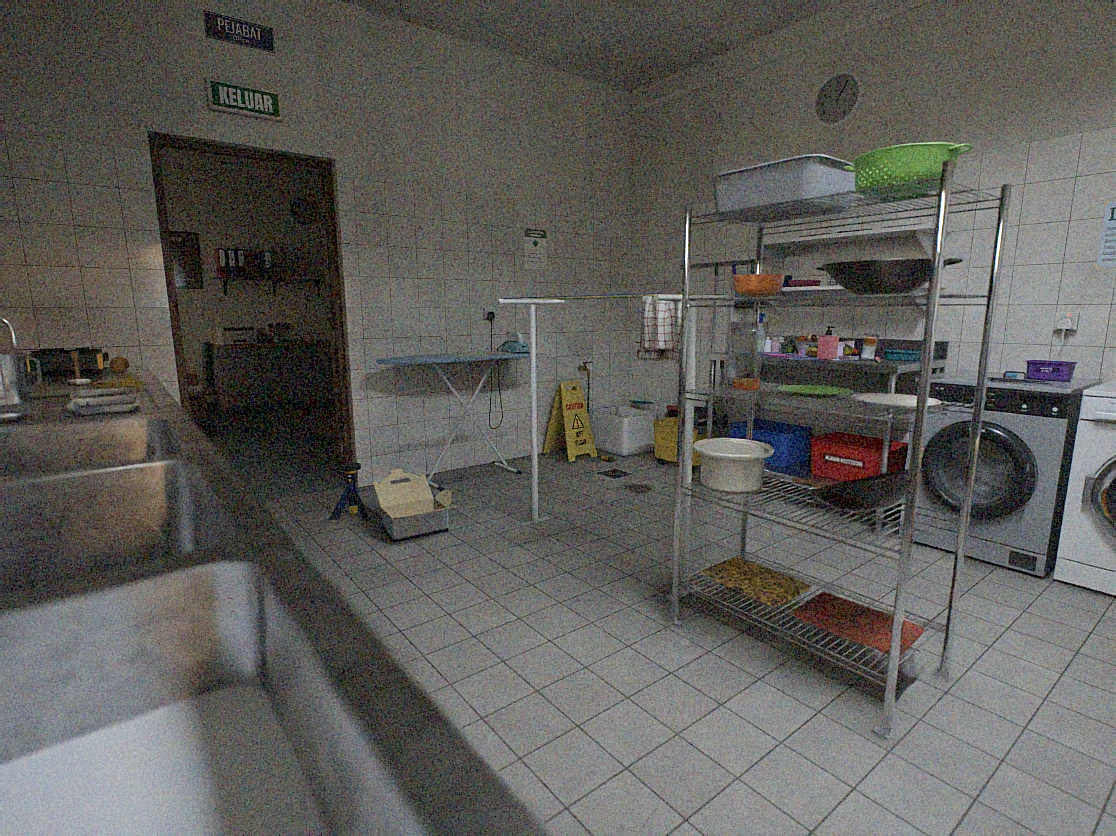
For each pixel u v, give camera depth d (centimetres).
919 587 250.3
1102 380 278.8
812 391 198.6
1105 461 236.9
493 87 414.9
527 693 181.9
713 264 445.2
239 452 493.7
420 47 379.2
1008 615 227.2
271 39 327.2
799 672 192.0
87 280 293.1
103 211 293.2
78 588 59.8
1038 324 295.5
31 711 56.8
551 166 454.5
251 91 321.0
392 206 382.4
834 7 355.5
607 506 354.9
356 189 367.0
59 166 280.9
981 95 303.2
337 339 381.6
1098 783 146.7
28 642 56.1
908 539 151.5
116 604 60.1
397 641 210.7
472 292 427.3
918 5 319.4
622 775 149.7
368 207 373.1
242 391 670.5
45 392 205.0
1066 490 260.5
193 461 110.3
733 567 226.3
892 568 268.8
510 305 449.1
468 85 403.2
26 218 276.3
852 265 161.2
